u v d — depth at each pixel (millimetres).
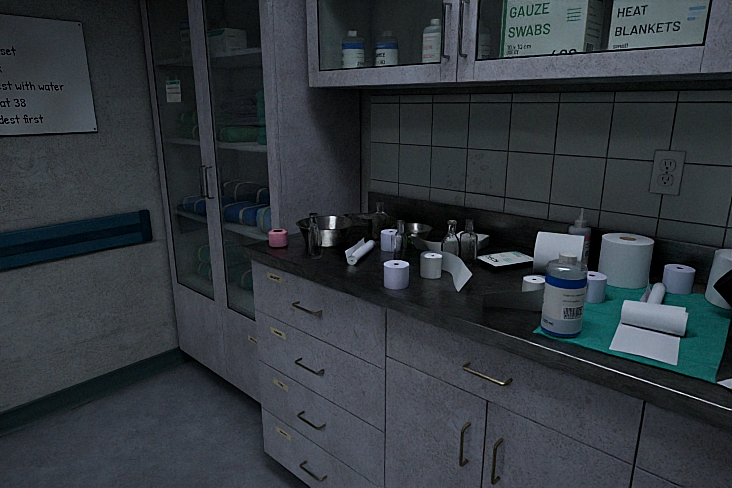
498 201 1646
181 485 1830
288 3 1653
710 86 1201
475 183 1693
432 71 1350
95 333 2334
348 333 1383
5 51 1885
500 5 1191
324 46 1621
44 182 2069
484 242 1586
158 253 2490
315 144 1851
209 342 2379
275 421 1758
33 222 2066
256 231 1920
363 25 1492
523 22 1162
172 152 2267
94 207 2230
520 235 1599
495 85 1531
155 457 1976
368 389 1372
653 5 980
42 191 2070
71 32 2032
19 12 1905
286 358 1627
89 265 2260
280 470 1903
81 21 2062
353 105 1958
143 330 2506
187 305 2466
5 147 1950
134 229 2356
